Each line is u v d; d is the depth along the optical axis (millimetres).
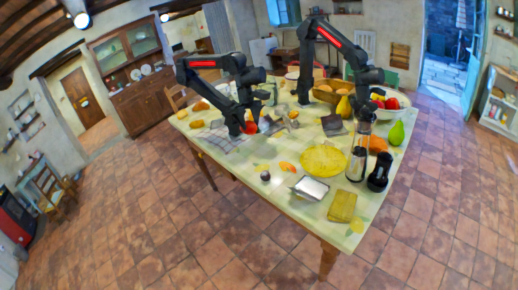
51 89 3249
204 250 1212
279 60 4180
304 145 704
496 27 794
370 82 572
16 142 1377
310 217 471
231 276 1039
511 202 670
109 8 1855
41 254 1111
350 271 921
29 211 1546
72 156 2399
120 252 1229
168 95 1512
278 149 715
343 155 620
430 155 1423
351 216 433
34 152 1698
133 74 2805
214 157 774
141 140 2823
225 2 3596
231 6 3566
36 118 1741
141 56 2592
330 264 621
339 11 2712
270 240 1205
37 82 1481
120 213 1600
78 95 4123
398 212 1121
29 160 1668
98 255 1196
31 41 895
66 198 1978
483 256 576
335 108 879
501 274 385
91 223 1522
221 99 734
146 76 2696
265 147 739
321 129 764
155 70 2795
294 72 1130
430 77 2892
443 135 1574
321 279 845
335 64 3434
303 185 559
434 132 1647
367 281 841
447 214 951
